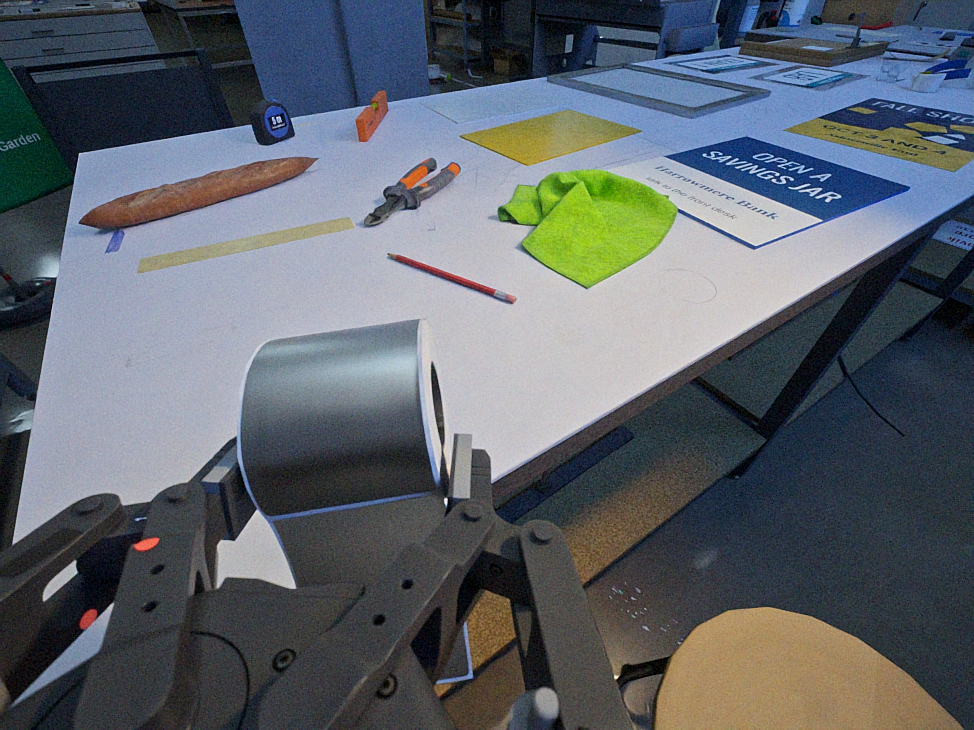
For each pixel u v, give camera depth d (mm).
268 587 93
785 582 1069
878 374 1586
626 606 1035
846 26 1994
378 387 130
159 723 63
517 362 374
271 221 579
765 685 429
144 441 317
